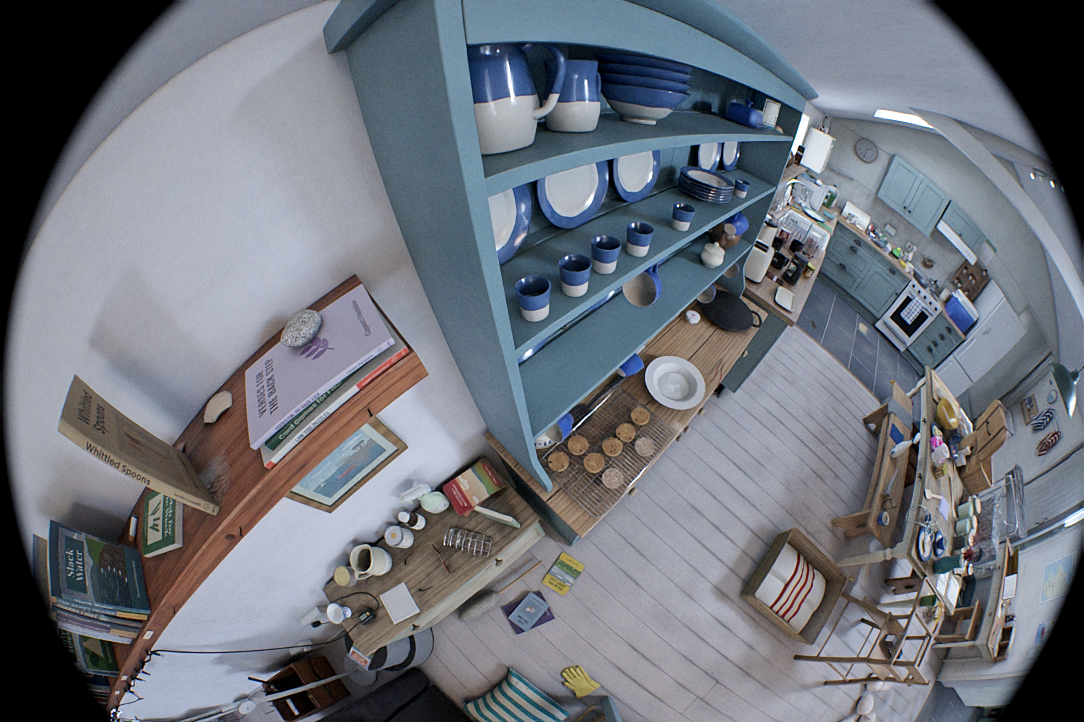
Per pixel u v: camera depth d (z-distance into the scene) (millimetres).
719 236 975
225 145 131
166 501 189
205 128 94
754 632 1253
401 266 454
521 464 949
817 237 1579
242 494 223
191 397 259
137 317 136
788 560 1368
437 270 377
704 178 664
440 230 287
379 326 290
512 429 674
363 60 144
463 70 124
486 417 868
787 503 1649
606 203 644
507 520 830
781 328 1348
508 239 508
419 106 159
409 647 1143
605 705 1055
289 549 616
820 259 1603
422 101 152
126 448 101
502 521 926
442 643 1316
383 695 783
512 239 511
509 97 195
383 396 312
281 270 300
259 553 523
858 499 1580
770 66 266
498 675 1229
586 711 1100
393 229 397
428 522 994
